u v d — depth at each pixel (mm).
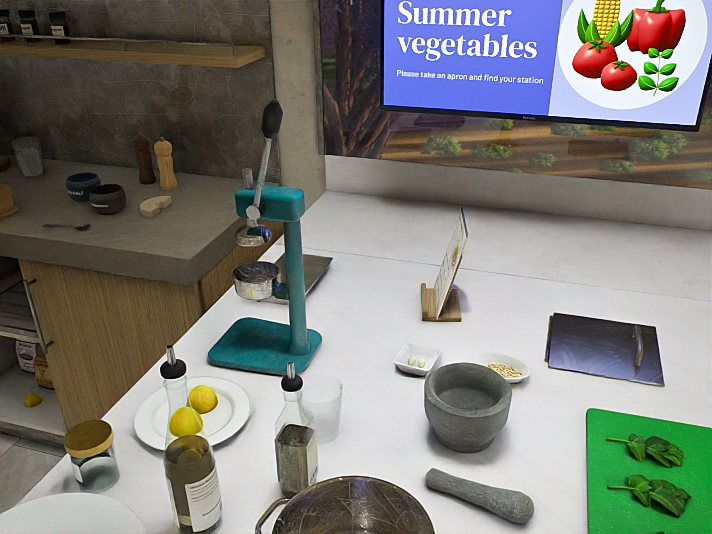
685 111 1471
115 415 1168
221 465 1057
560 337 1361
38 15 2193
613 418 1128
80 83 2264
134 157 2336
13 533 860
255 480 1028
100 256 1800
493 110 1598
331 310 1477
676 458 1031
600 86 1501
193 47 1995
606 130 1798
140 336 1923
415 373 1255
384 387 1230
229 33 2019
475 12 1510
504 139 1893
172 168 2144
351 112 1996
